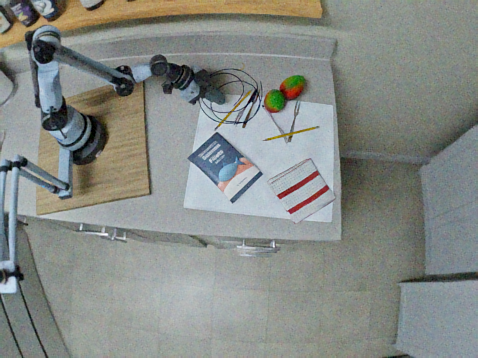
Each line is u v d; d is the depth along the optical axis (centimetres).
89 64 60.3
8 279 41.8
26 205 87.8
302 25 87.3
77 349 155.2
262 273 168.3
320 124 92.3
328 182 87.1
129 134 91.5
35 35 47.8
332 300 162.3
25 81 103.7
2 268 42.4
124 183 87.0
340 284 164.8
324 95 95.5
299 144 90.6
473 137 112.5
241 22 88.4
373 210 176.2
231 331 159.3
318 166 88.5
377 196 178.6
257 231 84.0
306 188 86.0
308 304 162.3
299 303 162.7
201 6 66.2
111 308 163.6
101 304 164.2
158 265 170.9
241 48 98.3
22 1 60.1
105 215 86.3
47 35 48.0
